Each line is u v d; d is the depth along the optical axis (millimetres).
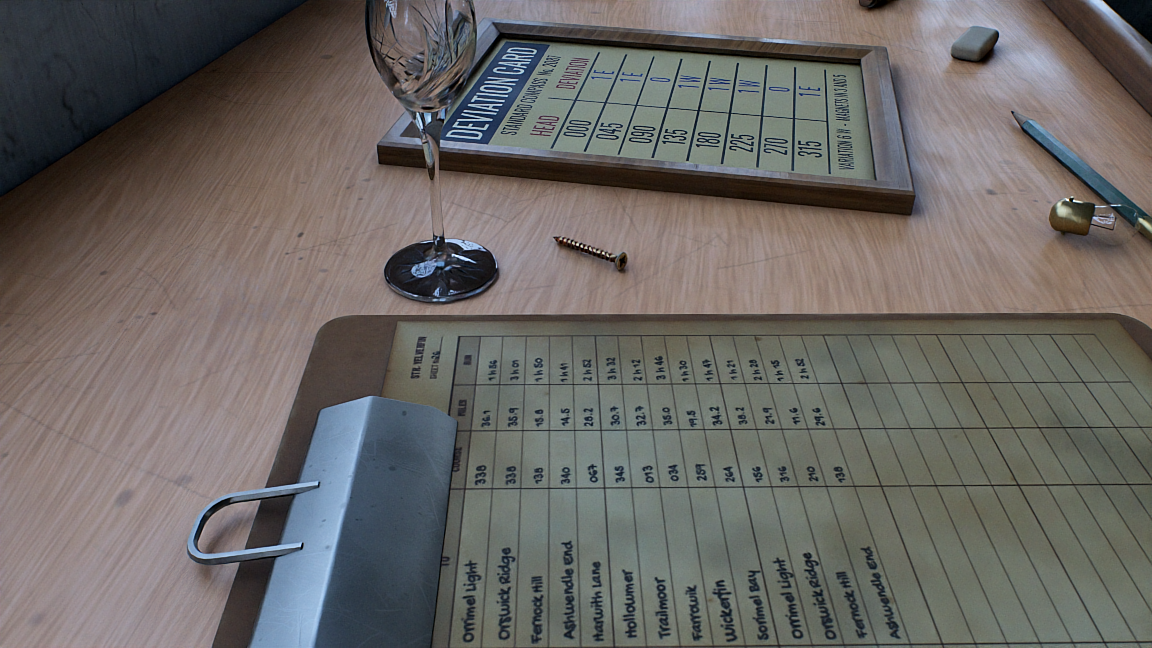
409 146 486
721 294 399
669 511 294
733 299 396
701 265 418
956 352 361
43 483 307
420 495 290
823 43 612
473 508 294
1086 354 361
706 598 268
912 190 450
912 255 426
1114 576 275
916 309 392
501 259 420
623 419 328
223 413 336
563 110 542
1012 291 403
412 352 358
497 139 510
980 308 393
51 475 310
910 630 260
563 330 370
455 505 295
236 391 345
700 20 683
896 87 585
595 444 318
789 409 333
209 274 408
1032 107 562
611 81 578
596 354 358
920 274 413
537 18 683
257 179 479
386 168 490
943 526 290
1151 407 336
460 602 266
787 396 339
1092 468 311
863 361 356
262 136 520
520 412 331
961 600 268
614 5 709
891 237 439
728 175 462
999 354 360
